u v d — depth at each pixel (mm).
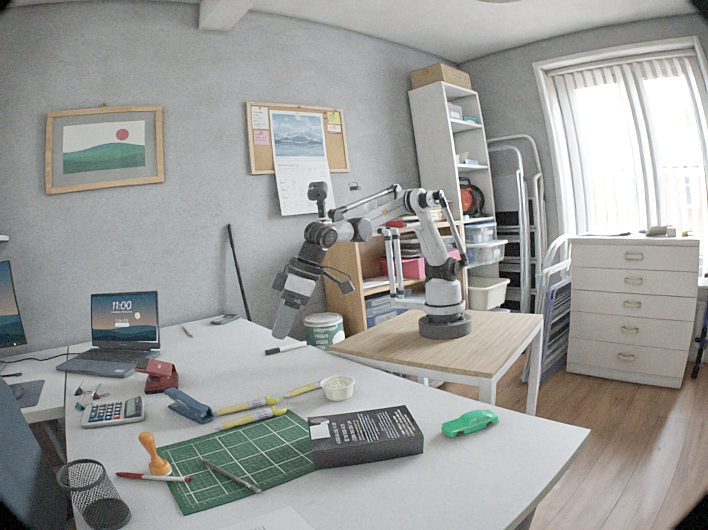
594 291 1849
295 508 431
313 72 1922
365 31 2097
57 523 415
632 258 1626
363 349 1051
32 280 1149
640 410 1411
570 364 2023
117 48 1271
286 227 1876
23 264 1123
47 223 1186
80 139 1231
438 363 893
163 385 839
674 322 1472
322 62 1953
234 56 1634
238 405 745
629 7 1395
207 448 589
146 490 446
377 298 1874
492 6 1712
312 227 724
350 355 1060
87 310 1302
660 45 1475
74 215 1259
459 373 845
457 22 1966
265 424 683
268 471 522
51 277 1204
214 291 1659
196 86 1538
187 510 407
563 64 2115
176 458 548
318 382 851
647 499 814
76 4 1083
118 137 1336
